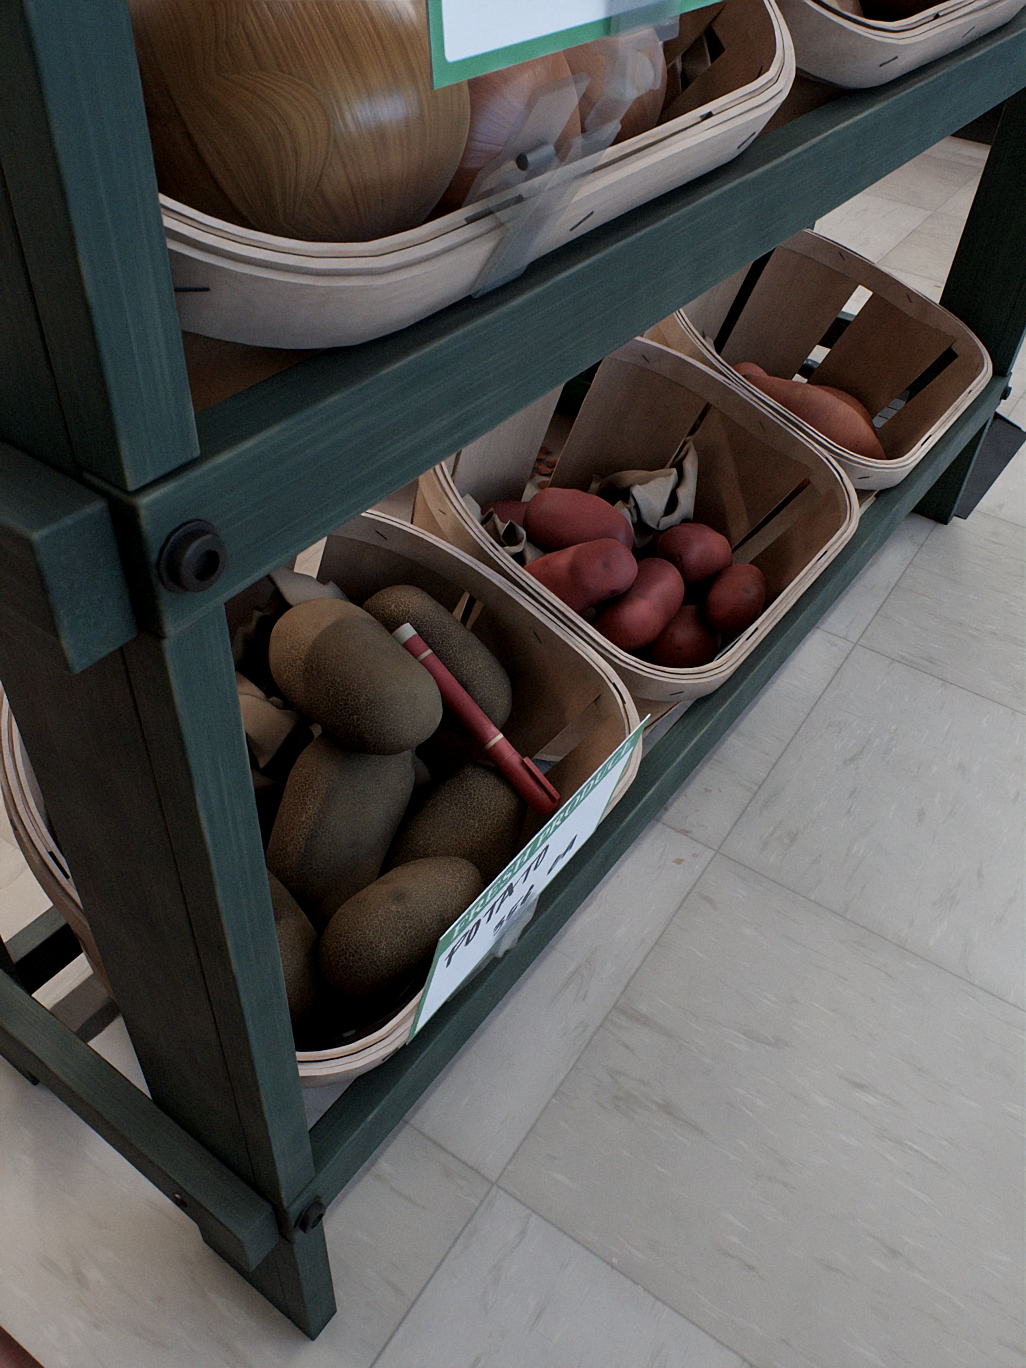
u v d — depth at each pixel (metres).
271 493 0.247
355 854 0.601
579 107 0.376
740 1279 0.612
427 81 0.250
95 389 0.202
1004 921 0.802
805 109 0.483
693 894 0.804
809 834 0.853
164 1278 0.595
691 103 0.421
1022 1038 0.733
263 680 0.711
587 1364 0.577
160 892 0.333
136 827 0.315
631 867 0.819
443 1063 0.541
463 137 0.273
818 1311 0.602
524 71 0.317
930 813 0.876
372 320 0.259
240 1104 0.409
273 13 0.231
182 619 0.241
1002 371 1.063
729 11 0.410
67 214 0.179
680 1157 0.660
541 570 0.763
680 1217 0.635
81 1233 0.610
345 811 0.600
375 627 0.613
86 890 0.379
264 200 0.248
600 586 0.752
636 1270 0.612
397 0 0.244
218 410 0.242
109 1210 0.619
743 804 0.872
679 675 0.674
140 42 0.238
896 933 0.789
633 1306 0.598
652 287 0.356
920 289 1.654
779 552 0.889
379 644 0.597
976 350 1.038
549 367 0.324
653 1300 0.601
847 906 0.804
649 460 0.940
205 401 0.301
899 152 0.500
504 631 0.688
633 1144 0.665
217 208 0.252
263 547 0.253
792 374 1.165
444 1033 0.522
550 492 0.822
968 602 1.085
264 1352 0.572
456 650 0.650
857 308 1.590
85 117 0.173
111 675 0.268
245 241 0.230
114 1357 0.567
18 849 0.799
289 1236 0.478
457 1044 0.547
